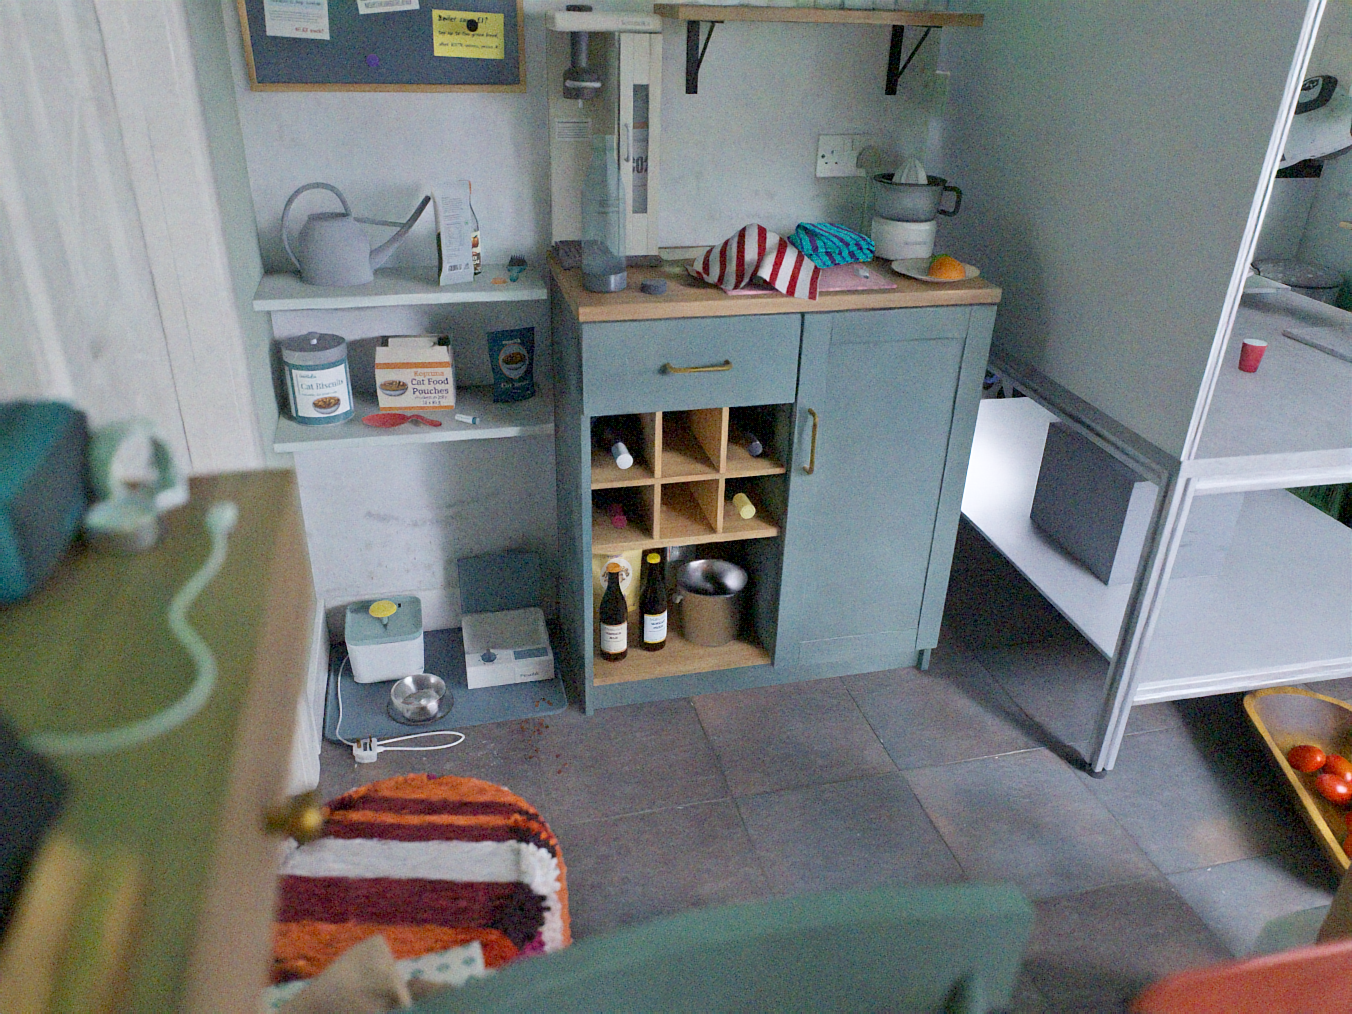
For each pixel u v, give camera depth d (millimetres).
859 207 2204
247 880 422
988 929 627
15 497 499
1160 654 2012
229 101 1746
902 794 1970
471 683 2212
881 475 2033
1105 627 2093
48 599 521
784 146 2103
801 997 639
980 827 1898
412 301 1855
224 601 524
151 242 1420
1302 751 1989
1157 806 1961
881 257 2081
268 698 506
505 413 2034
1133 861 1833
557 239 2025
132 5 1301
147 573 546
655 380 1819
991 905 625
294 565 635
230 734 433
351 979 890
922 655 2315
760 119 2066
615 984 587
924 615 2224
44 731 431
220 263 1473
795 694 2241
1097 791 1993
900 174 2029
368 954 913
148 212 1402
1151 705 2240
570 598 2233
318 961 1160
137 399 1321
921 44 1966
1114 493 2190
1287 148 2019
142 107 1344
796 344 1855
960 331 1921
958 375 1970
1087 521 2293
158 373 1434
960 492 2095
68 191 1136
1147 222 1716
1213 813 1948
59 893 330
